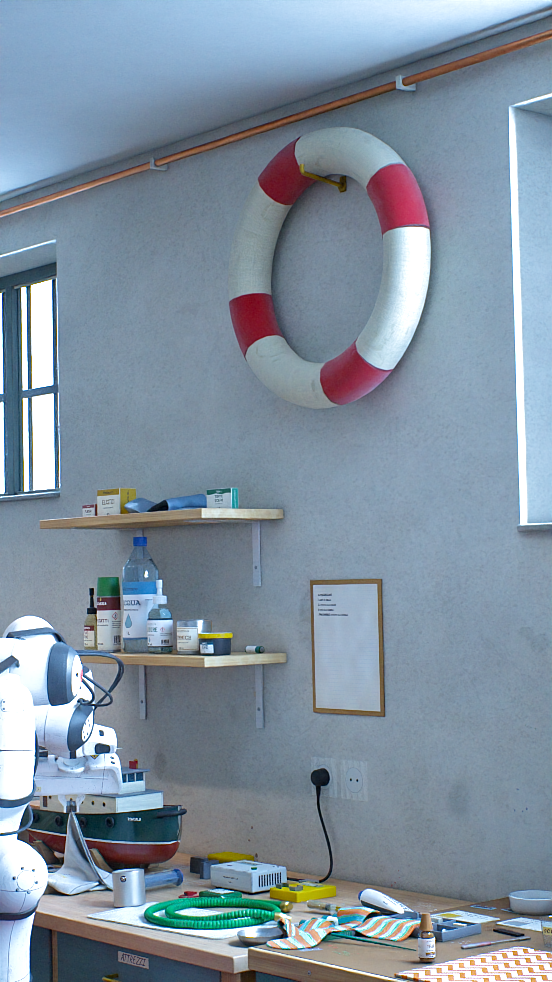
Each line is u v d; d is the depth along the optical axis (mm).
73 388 4307
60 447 4347
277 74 3489
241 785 3788
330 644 3573
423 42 3302
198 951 2891
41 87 3544
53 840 3700
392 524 3449
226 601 3839
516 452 3206
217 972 2900
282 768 3686
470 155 3307
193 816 3914
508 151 3234
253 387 3781
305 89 3600
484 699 3255
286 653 3683
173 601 3984
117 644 3913
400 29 3221
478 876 3258
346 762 3537
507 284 3230
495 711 3234
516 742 3193
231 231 3848
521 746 3184
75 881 3463
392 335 3337
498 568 3234
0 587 4548
